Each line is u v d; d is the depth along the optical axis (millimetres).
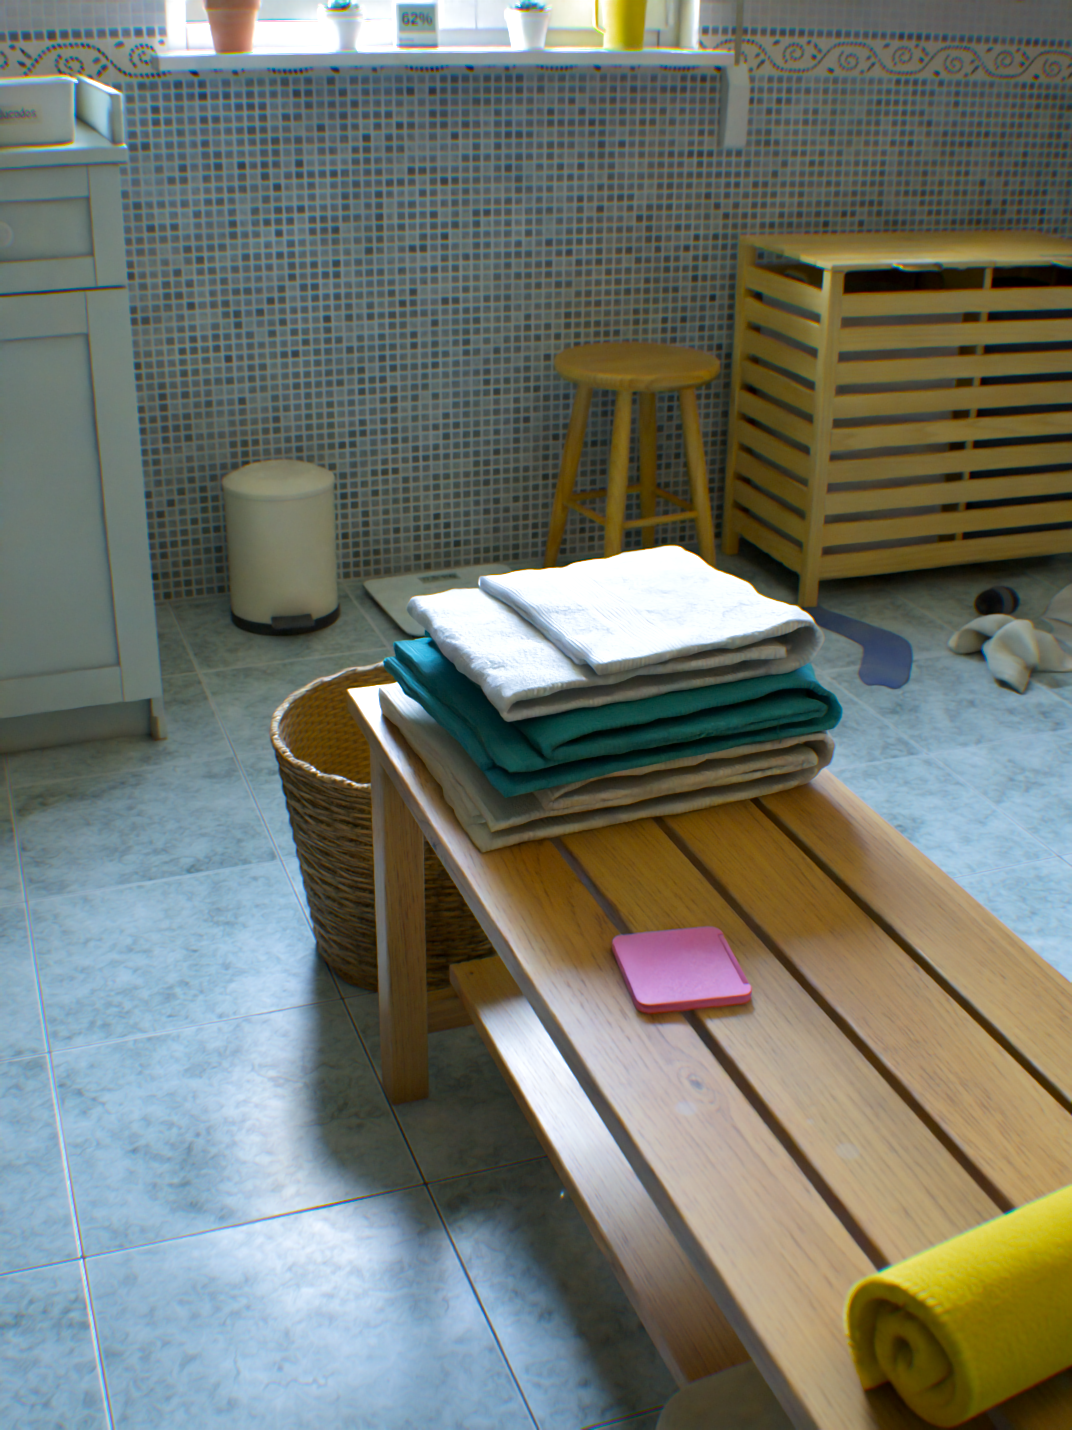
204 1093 1699
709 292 3161
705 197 3075
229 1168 1591
